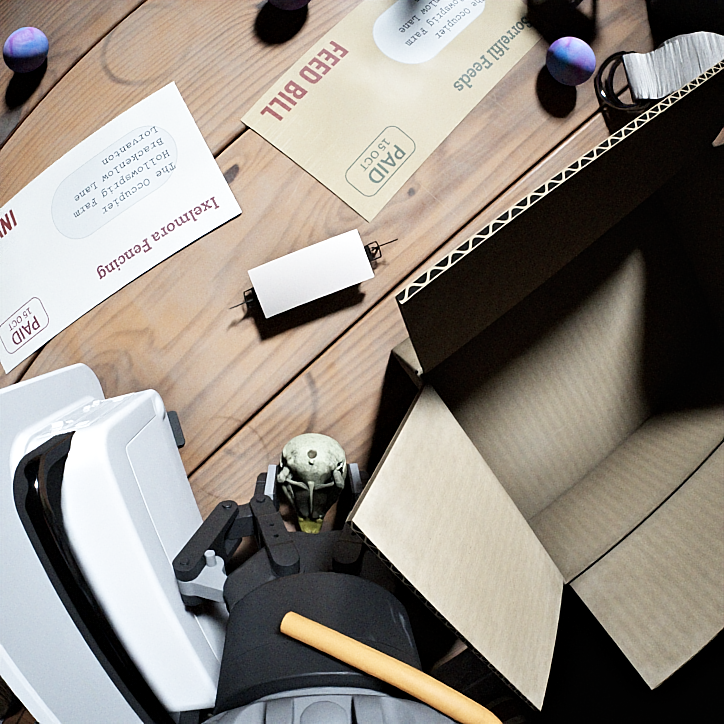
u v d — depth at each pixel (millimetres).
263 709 85
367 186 252
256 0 224
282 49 232
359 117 243
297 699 87
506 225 110
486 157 254
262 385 271
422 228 260
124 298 254
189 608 195
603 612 195
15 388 161
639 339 279
